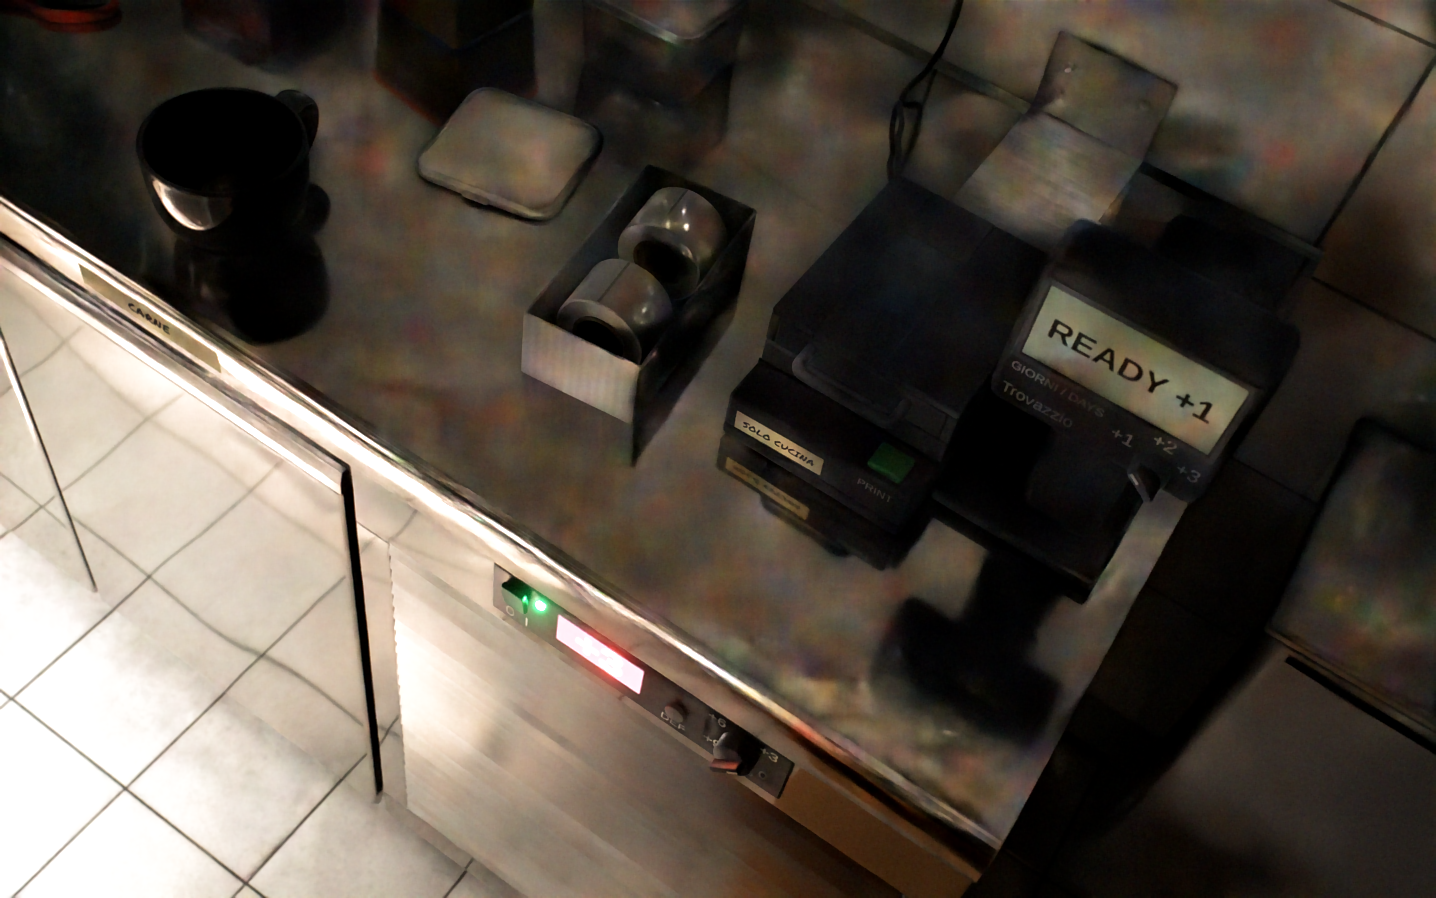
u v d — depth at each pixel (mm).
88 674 1832
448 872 1737
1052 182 1313
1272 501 1522
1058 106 1364
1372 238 1273
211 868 1701
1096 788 1927
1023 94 1384
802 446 1032
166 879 1686
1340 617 1205
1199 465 851
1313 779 1286
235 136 1141
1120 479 982
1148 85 1297
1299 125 1246
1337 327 1348
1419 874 1285
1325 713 1226
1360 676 1173
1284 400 1433
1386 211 1251
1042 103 1372
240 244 1086
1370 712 1190
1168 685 1626
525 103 1274
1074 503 1017
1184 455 853
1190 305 818
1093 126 1356
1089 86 1332
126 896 1668
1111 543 1046
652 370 1052
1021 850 1857
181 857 1704
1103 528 1054
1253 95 1253
